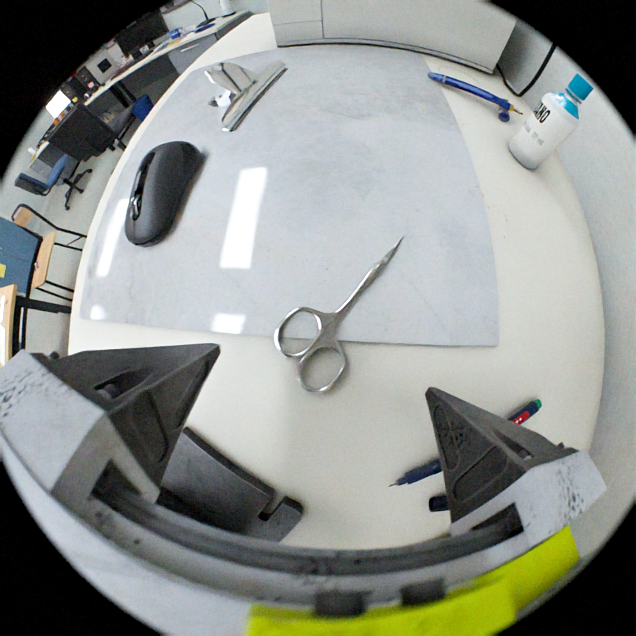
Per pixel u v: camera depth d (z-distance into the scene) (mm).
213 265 148
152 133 175
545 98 75
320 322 137
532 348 136
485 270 140
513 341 137
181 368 60
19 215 424
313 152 155
